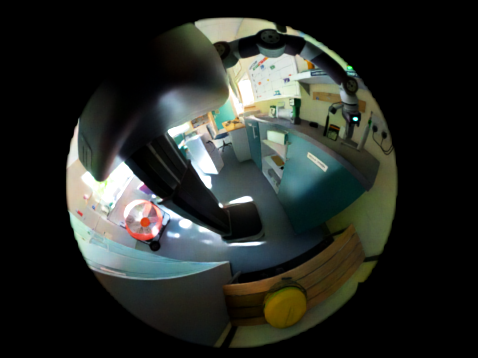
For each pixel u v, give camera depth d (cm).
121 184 125.8
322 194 29.2
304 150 35.0
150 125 5.5
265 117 73.8
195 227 107.0
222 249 80.0
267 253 65.4
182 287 13.9
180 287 13.4
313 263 22.2
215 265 45.0
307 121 45.1
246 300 19.5
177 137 340.1
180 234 103.2
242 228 70.1
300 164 42.3
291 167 52.9
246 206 84.1
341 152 15.2
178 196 25.0
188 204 29.1
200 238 94.4
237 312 13.5
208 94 6.0
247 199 117.0
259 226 67.0
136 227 71.2
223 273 43.4
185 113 10.8
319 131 29.0
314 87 20.6
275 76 41.8
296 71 20.5
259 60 35.7
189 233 102.1
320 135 25.8
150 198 198.6
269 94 70.7
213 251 80.0
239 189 132.8
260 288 23.6
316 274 16.5
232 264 66.0
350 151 13.4
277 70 33.4
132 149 7.6
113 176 102.9
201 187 43.6
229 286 27.9
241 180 144.5
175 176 25.7
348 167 12.4
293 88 37.0
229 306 17.4
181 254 81.2
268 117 71.4
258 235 62.3
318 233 56.2
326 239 43.5
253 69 56.2
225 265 52.5
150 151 16.5
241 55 7.8
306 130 32.1
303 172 41.6
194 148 140.1
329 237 43.6
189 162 37.0
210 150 144.4
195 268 34.0
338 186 18.9
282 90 49.5
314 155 29.2
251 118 84.3
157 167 18.8
